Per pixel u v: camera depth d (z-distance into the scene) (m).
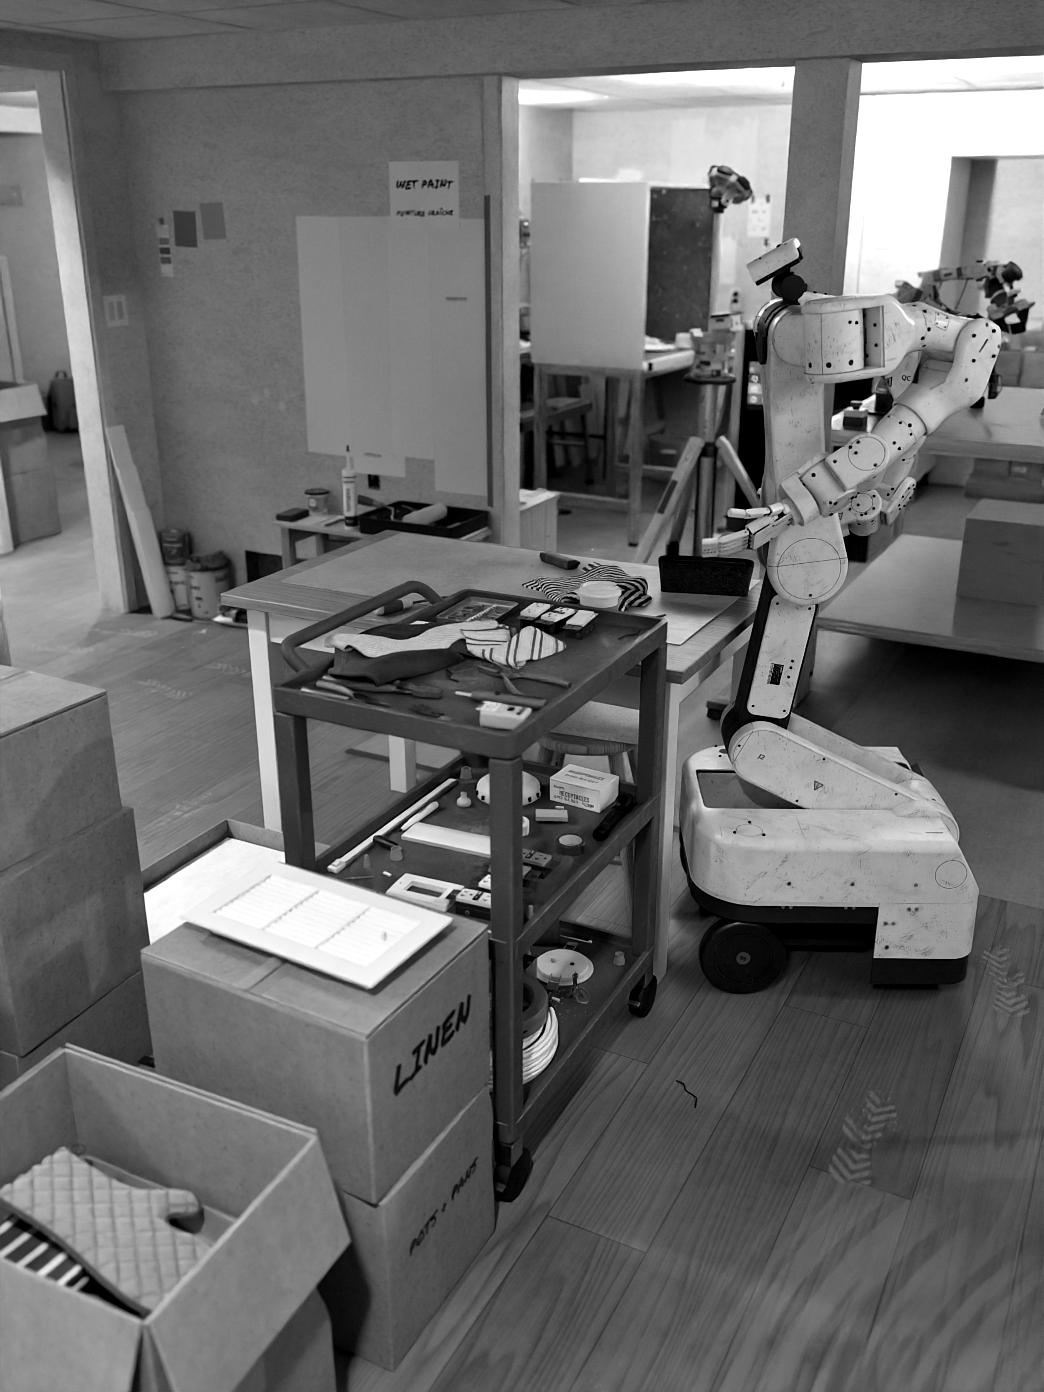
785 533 2.484
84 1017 2.148
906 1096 2.411
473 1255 2.027
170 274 4.937
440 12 3.912
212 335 4.943
